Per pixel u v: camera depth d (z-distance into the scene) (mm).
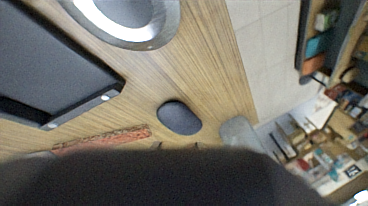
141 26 120
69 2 95
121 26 114
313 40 1204
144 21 118
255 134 2653
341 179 7208
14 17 88
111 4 103
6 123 136
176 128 217
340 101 1526
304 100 2515
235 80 231
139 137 214
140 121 207
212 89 223
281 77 1723
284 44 1360
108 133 195
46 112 135
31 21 92
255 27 1105
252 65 1380
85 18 103
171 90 192
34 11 96
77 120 166
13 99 117
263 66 1455
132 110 188
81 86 133
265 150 3747
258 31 1141
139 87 170
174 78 181
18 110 117
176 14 128
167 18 125
